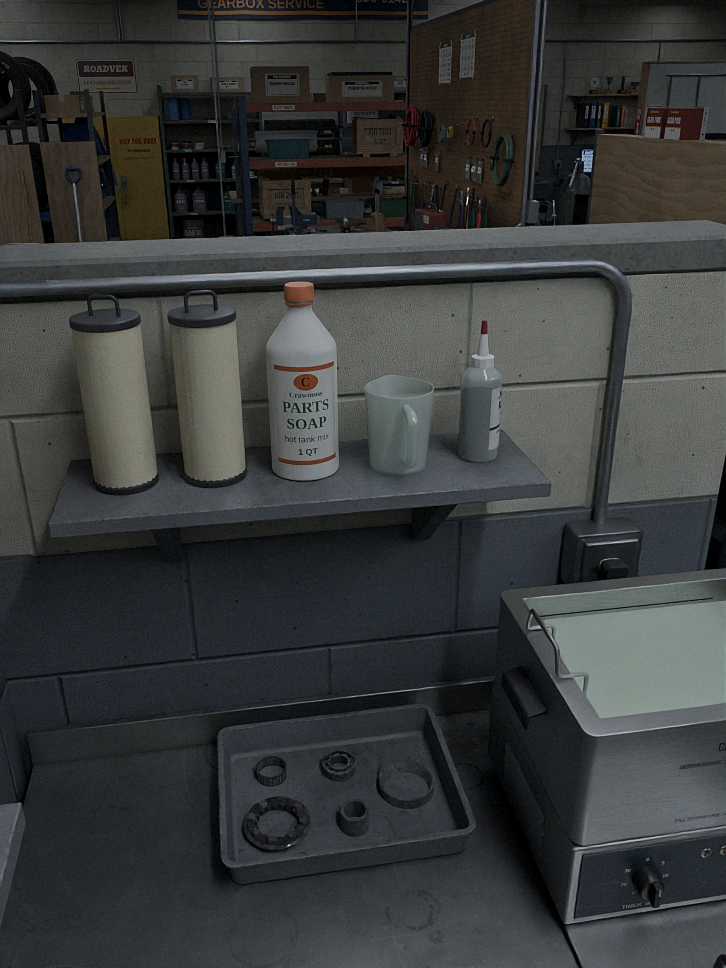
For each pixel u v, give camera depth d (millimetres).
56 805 1205
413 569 1285
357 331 1119
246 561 1232
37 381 1077
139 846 1137
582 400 1216
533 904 1048
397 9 10259
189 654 1281
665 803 948
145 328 1072
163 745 1302
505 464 1094
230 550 1220
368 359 1138
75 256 1047
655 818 955
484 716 1368
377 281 1097
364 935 1012
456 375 1168
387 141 8023
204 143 10531
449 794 1189
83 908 1051
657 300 1172
